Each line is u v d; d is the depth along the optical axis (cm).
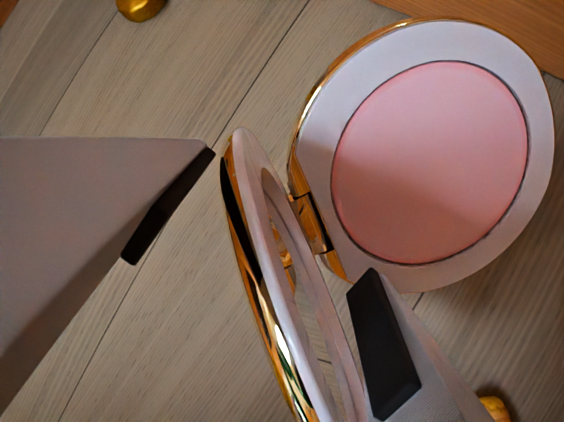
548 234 22.1
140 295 28.5
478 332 22.3
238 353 25.9
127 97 31.9
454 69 10.9
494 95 11.4
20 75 36.6
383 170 11.9
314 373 5.6
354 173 11.8
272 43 29.0
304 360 5.5
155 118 30.7
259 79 28.8
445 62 10.8
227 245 27.3
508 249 22.6
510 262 22.4
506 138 12.1
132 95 31.8
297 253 11.7
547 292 21.6
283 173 27.0
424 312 23.3
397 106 11.1
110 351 28.4
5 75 37.4
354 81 10.5
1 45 38.6
